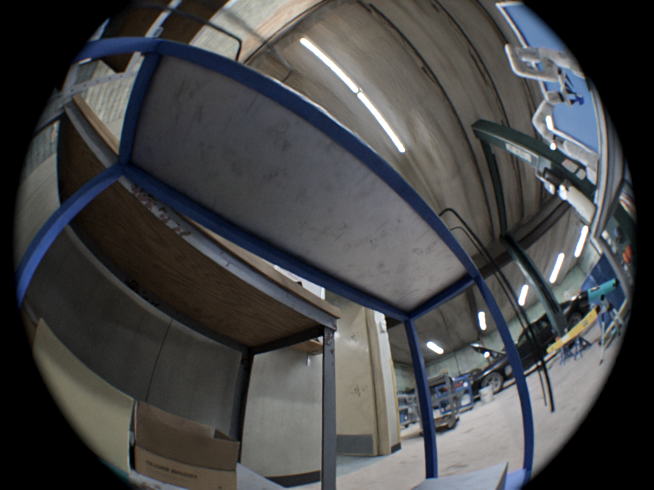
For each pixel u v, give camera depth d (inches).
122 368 14.00
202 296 23.40
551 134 15.70
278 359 40.61
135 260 19.25
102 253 18.21
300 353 46.61
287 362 41.91
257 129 9.90
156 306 24.18
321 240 15.42
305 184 12.38
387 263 17.09
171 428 7.45
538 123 17.74
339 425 60.99
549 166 39.36
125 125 6.96
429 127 96.06
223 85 7.79
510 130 61.30
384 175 10.86
